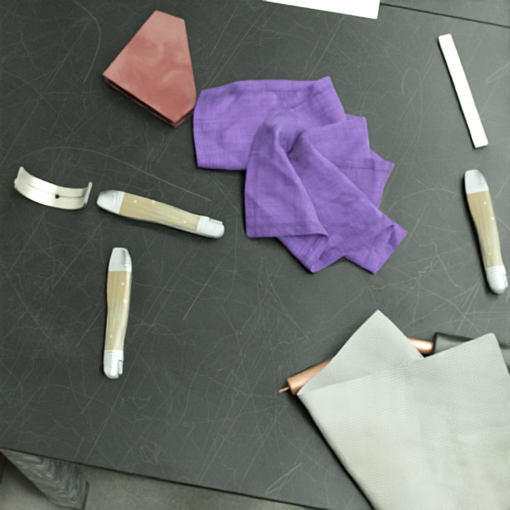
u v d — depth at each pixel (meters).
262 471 1.168
